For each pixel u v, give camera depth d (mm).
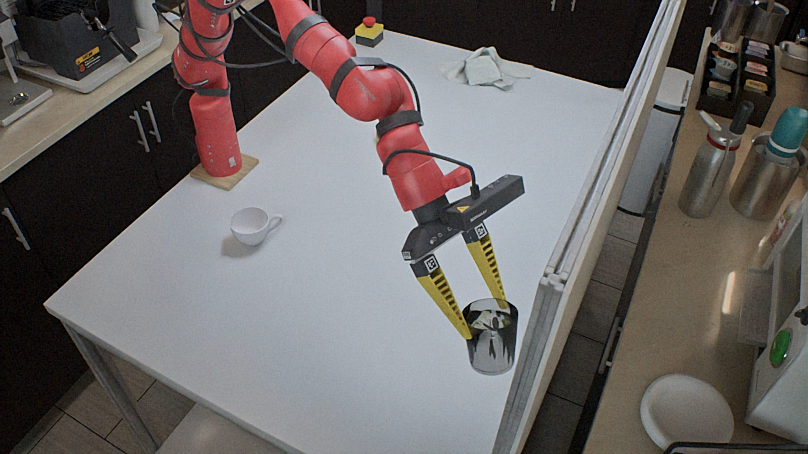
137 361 1132
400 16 3048
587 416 1578
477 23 3090
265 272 1285
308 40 862
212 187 1479
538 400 772
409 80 888
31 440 1940
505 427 649
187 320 1195
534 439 1971
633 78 705
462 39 3151
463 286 1259
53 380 1889
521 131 1643
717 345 1095
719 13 1903
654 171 2542
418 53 1943
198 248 1334
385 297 1239
